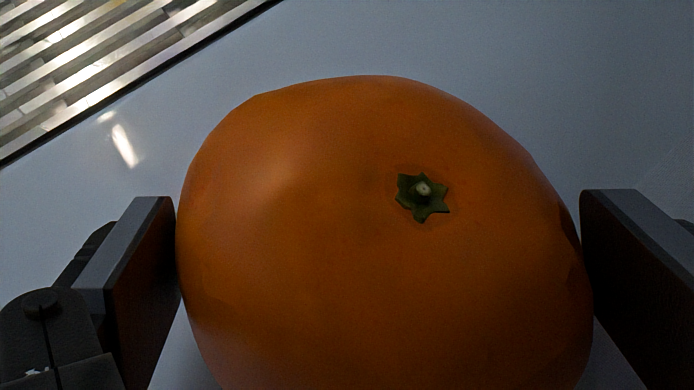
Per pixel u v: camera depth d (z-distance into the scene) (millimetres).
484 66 157
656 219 89
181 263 110
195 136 164
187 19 188
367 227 94
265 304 93
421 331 87
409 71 161
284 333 91
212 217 104
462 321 87
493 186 99
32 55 193
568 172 138
